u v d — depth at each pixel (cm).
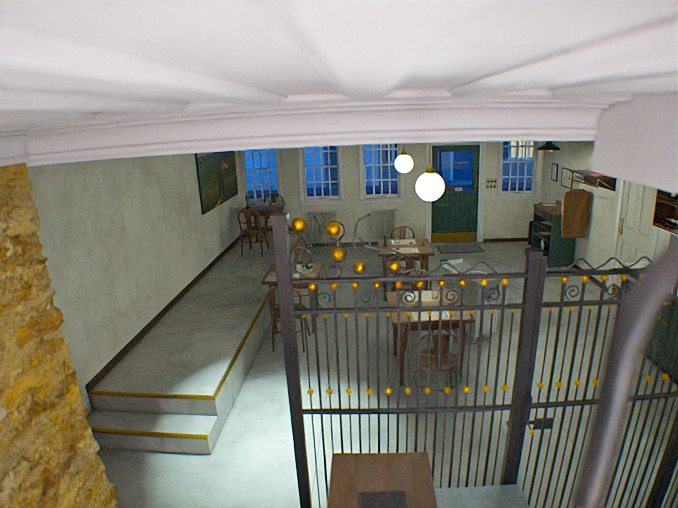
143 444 361.8
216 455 359.9
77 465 201.4
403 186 921.1
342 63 49.0
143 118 156.2
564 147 788.3
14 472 158.6
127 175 473.8
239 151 883.7
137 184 496.2
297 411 220.4
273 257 775.8
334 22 27.9
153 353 457.3
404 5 24.0
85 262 394.9
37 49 31.8
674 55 39.2
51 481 180.4
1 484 151.8
